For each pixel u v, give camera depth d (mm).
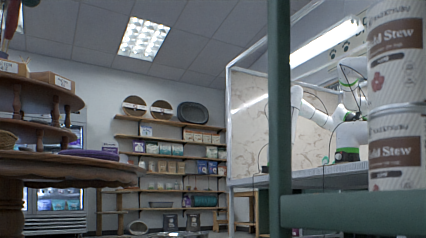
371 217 285
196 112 7594
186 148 7506
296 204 361
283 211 379
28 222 5289
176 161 7146
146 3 5078
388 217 272
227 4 5252
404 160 333
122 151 6782
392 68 336
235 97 3165
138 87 6969
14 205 1954
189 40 6049
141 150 6737
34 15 5107
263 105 3334
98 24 5431
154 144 6906
